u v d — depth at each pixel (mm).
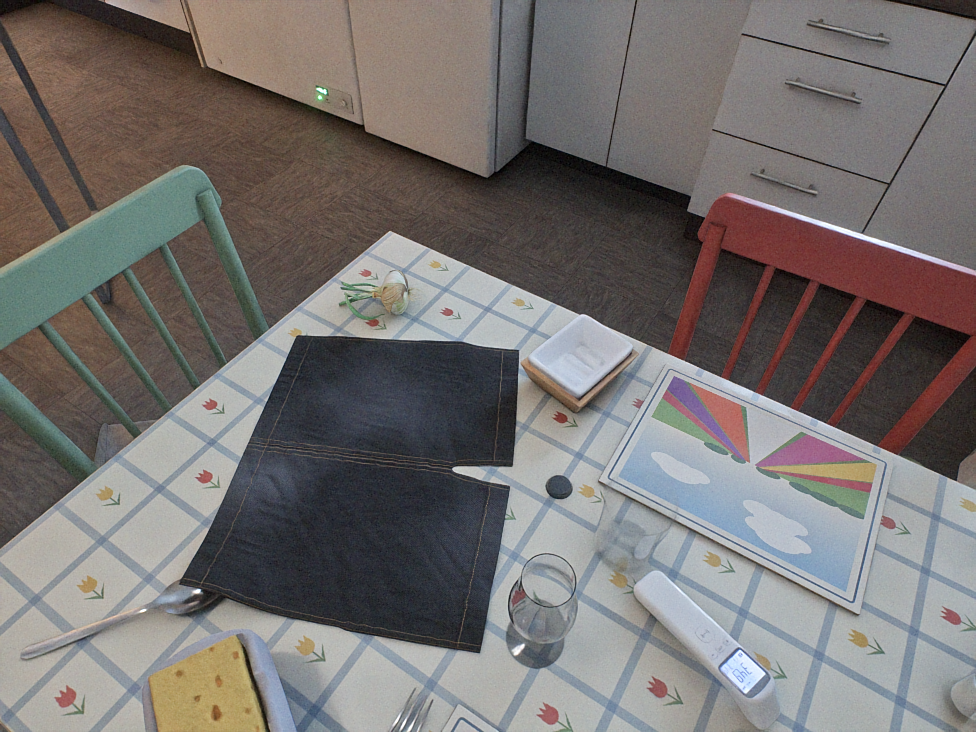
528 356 820
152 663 604
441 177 2473
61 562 665
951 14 1437
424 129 2415
